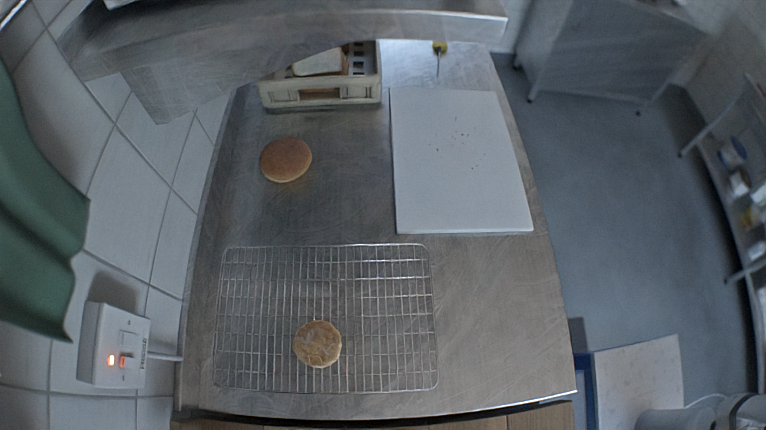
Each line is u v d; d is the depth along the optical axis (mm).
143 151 371
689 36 1294
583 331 1328
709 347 1223
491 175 622
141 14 246
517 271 547
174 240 449
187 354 431
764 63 1100
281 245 565
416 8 229
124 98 321
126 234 336
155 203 401
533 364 474
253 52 315
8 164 123
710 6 1315
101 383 225
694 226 1581
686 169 1791
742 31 1233
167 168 432
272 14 226
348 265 551
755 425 178
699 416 357
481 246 568
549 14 1517
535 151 1793
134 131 348
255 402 446
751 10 1035
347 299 525
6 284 123
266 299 522
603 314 1363
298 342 433
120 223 325
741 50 1318
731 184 1421
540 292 529
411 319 495
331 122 692
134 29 233
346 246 548
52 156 216
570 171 1737
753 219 1286
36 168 153
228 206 599
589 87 1797
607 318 1353
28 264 142
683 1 1244
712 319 1297
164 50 236
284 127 686
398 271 547
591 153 1805
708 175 1781
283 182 611
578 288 1427
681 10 1257
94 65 230
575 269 1471
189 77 333
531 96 1922
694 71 1927
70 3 197
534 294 528
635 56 1540
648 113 2023
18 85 159
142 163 370
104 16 253
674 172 1771
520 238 575
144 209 375
